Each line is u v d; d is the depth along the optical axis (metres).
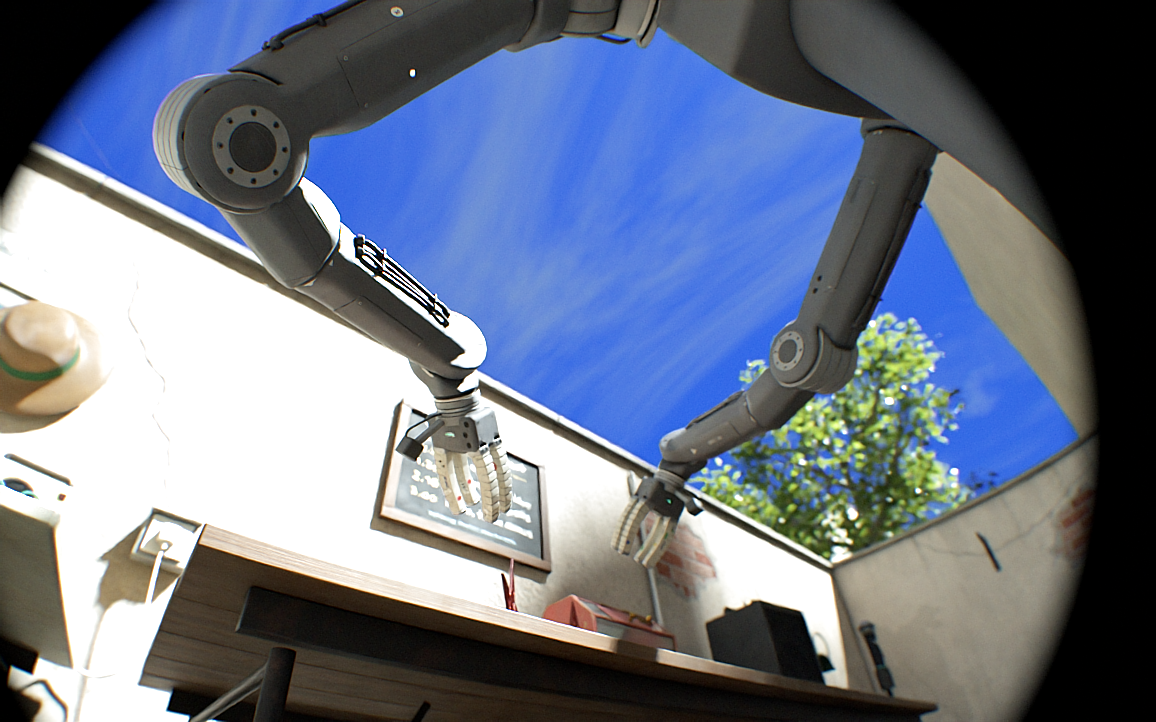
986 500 2.828
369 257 0.477
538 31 0.467
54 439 0.952
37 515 0.357
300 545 1.205
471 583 1.470
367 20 0.364
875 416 6.905
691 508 0.908
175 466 1.104
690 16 0.431
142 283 1.279
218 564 0.401
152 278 1.308
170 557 0.958
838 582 3.422
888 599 3.102
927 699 2.665
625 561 2.001
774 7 0.375
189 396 1.214
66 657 0.681
